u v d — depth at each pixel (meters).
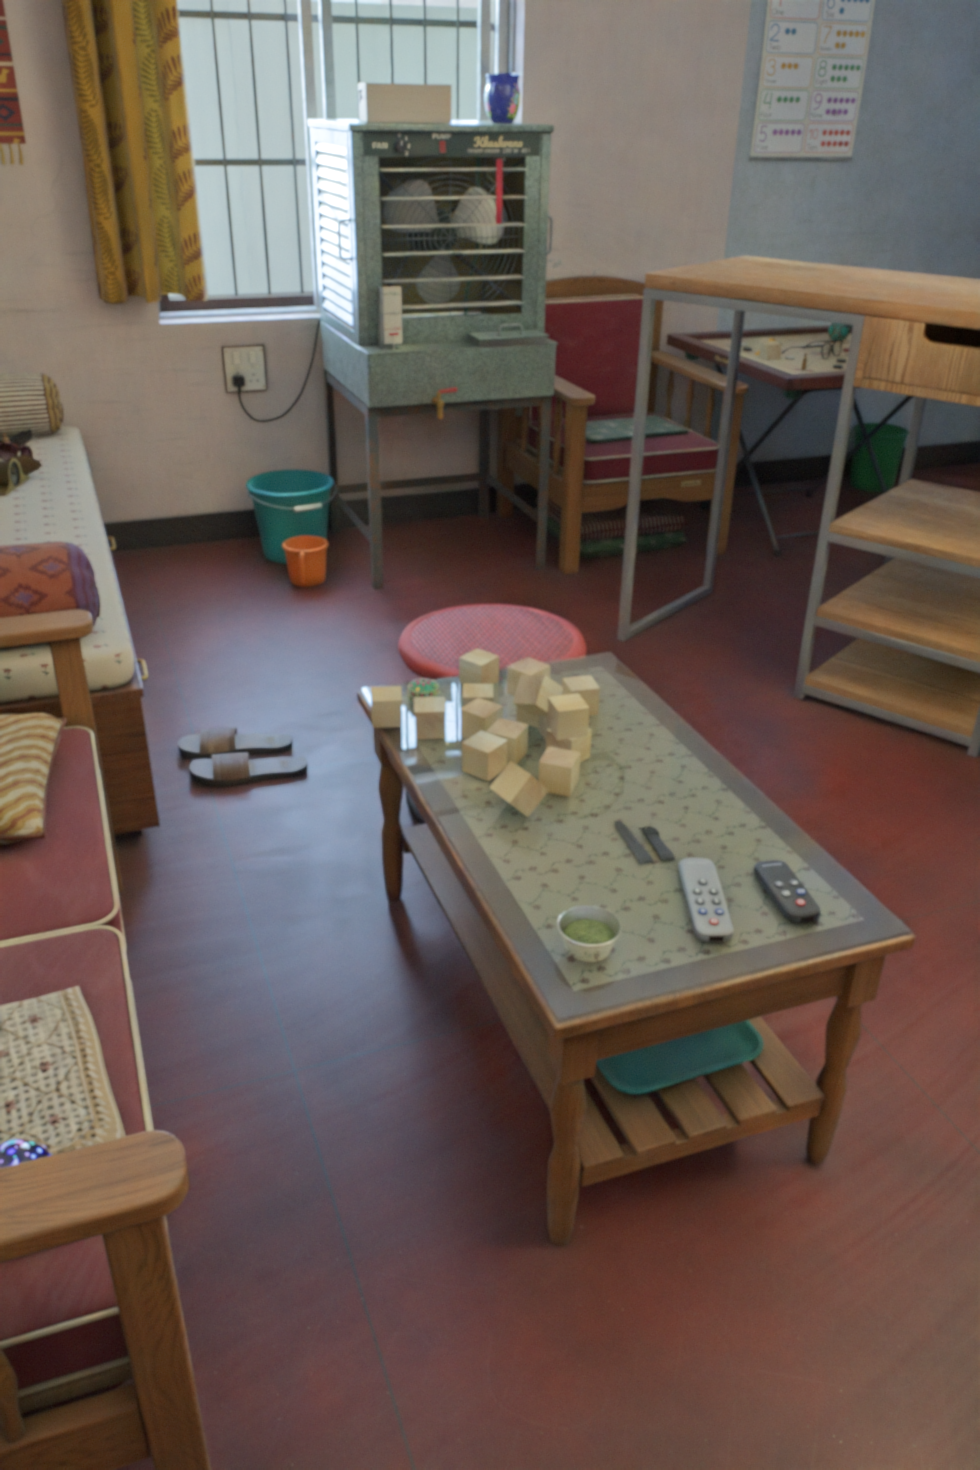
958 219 4.429
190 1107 1.766
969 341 2.877
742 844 1.640
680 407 4.387
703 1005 1.439
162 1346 1.033
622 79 3.762
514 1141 1.718
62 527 2.752
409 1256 1.545
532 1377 1.402
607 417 4.039
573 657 2.277
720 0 3.755
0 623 1.944
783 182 4.116
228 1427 1.344
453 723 1.943
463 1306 1.483
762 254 4.215
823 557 2.812
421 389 3.356
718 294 2.736
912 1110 1.782
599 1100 1.791
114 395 3.669
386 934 2.137
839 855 2.383
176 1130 1.727
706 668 3.157
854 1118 1.767
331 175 3.326
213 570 3.748
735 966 1.410
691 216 4.056
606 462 3.631
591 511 3.696
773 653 3.249
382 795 2.101
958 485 4.707
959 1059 1.879
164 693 2.978
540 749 1.870
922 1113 1.777
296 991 1.998
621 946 1.439
